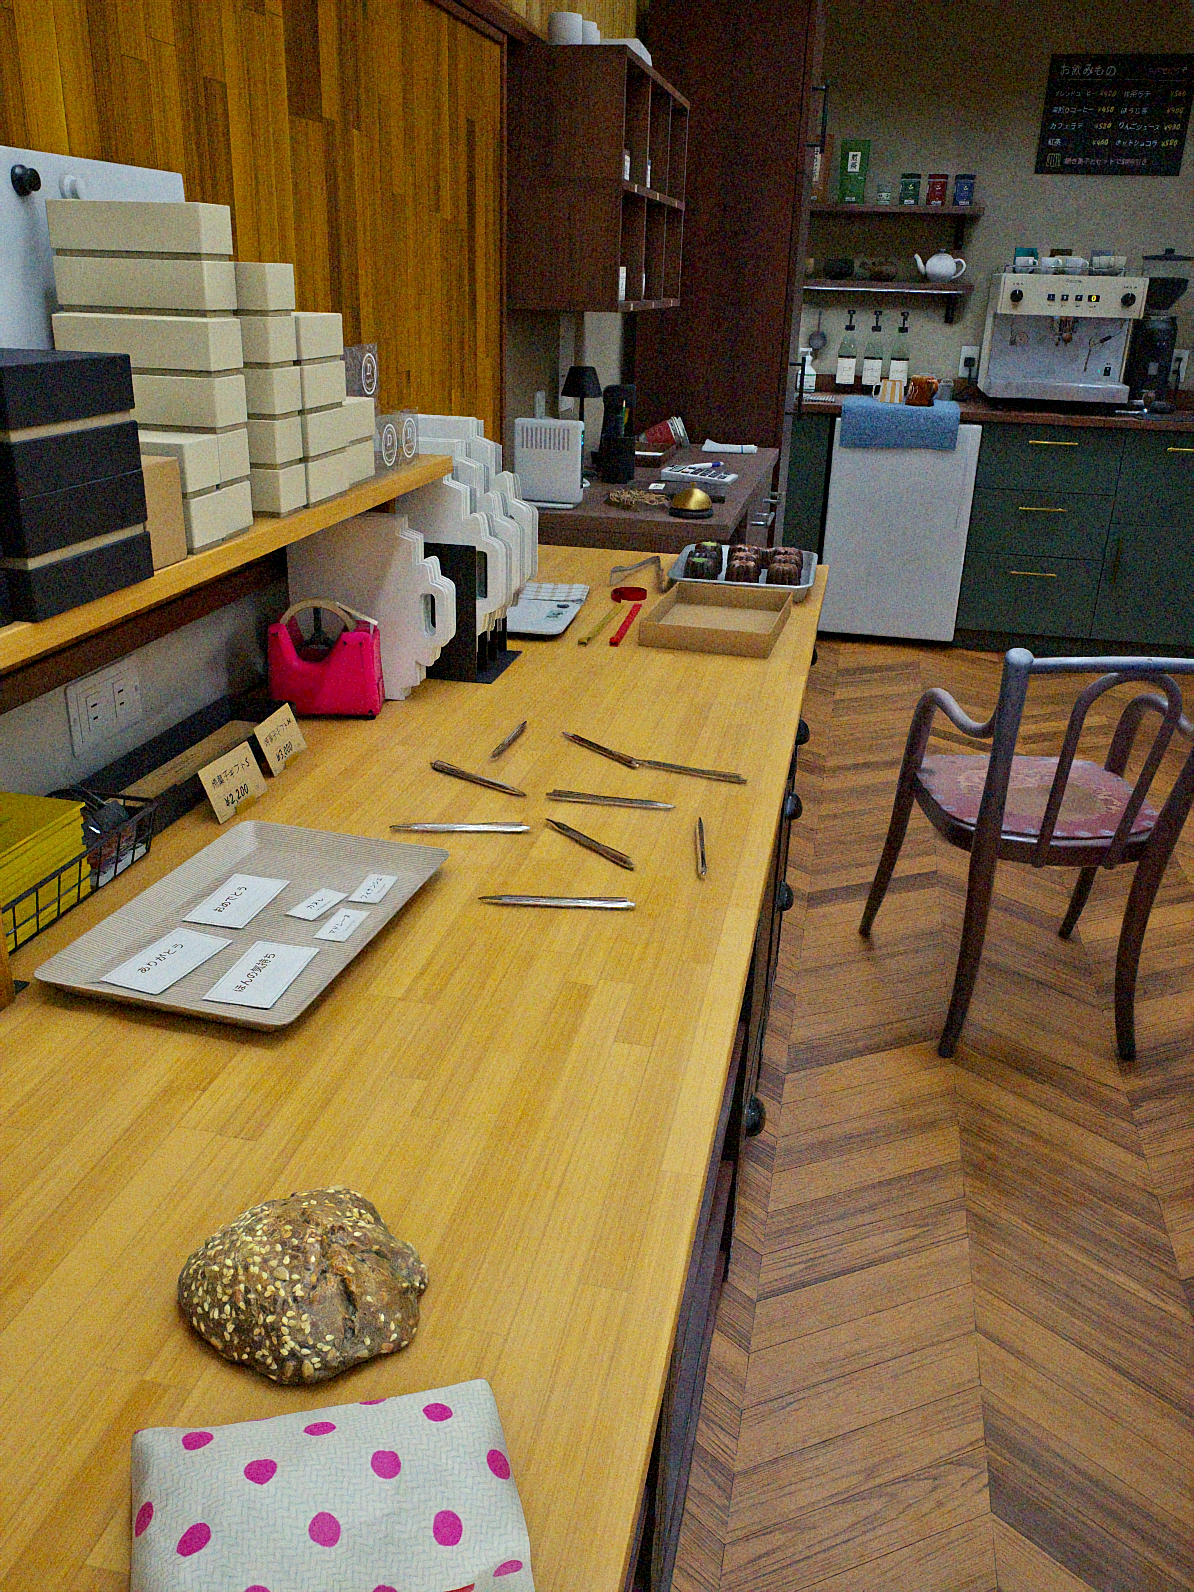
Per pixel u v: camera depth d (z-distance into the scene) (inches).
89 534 31.22
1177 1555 56.89
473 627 61.46
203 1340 23.89
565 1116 30.56
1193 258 184.88
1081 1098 88.81
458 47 75.43
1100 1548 57.09
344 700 56.18
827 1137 83.89
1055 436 182.38
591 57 85.71
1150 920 114.24
